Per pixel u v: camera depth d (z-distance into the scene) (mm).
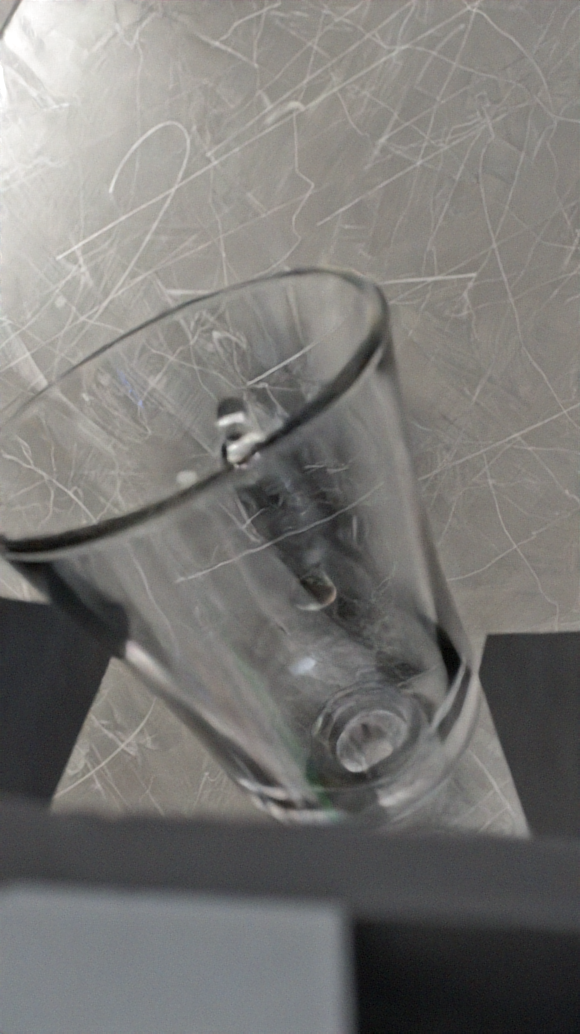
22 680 93
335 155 182
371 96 179
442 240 186
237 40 177
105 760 226
